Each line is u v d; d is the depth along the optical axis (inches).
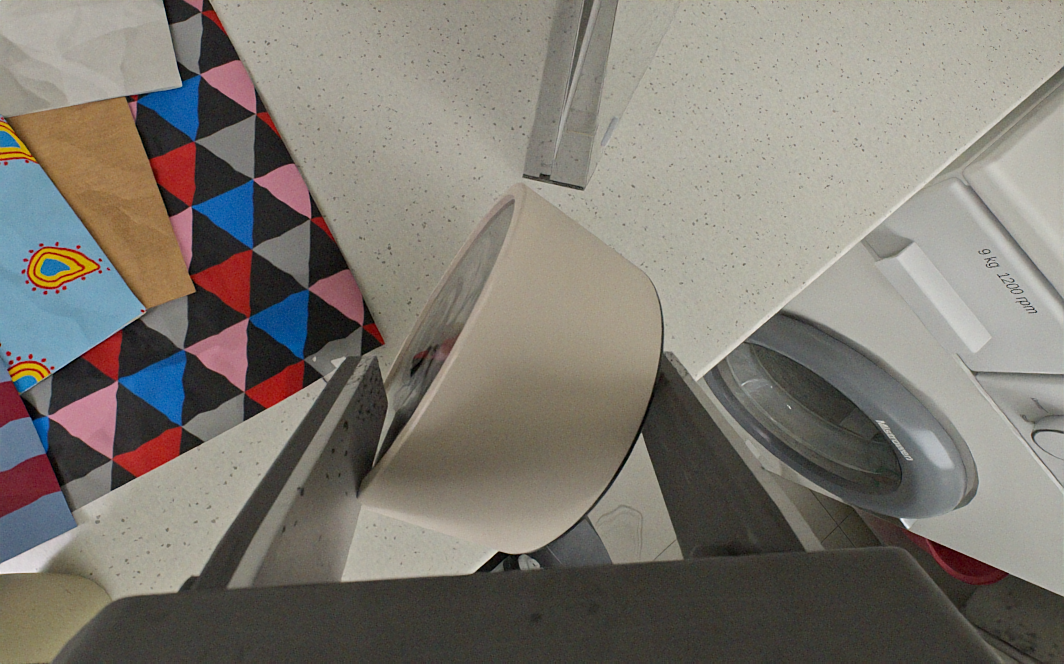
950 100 9.20
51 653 5.00
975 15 9.54
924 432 18.57
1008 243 12.40
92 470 6.65
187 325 7.04
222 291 7.16
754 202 8.43
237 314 7.14
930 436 18.53
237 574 1.99
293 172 7.49
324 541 2.75
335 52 7.91
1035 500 17.28
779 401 33.31
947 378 17.07
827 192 8.62
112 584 6.54
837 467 28.00
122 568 6.58
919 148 8.97
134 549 6.62
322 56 7.87
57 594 5.59
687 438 3.13
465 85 8.09
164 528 6.70
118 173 7.16
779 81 8.82
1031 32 9.65
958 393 17.09
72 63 7.24
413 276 7.57
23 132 7.07
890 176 8.82
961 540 22.88
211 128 7.46
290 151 7.60
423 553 7.05
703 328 8.01
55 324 6.76
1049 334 12.87
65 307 6.80
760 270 8.27
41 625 5.08
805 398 35.57
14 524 6.42
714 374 33.01
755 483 2.59
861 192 8.70
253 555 2.06
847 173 8.72
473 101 8.07
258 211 7.37
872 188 8.74
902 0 9.38
